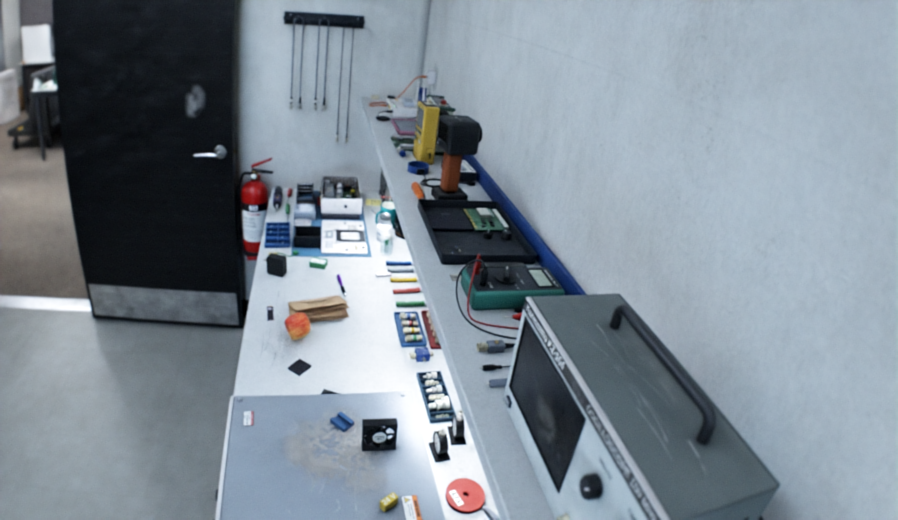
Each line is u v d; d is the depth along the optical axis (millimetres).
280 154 2618
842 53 442
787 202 532
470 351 791
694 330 692
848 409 430
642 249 827
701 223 685
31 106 4713
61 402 2054
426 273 990
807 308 498
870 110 414
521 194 1344
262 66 2414
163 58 2172
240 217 2593
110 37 2082
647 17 797
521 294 900
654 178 795
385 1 2420
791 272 524
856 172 436
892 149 391
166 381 2347
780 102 537
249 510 702
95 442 1913
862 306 426
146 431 2043
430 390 1354
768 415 543
